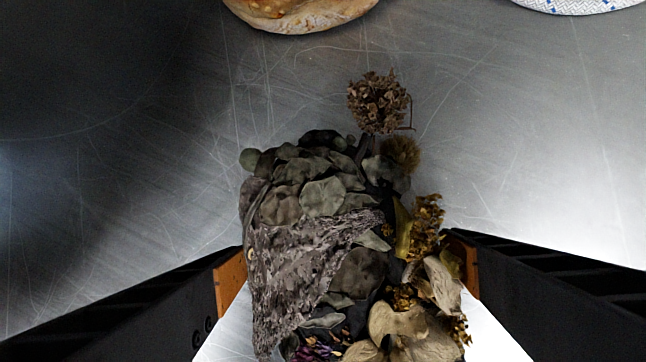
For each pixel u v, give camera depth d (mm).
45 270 138
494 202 115
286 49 131
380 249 91
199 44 137
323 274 91
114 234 134
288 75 130
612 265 56
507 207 114
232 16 136
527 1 114
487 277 74
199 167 132
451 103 120
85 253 136
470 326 112
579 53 115
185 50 137
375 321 90
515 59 118
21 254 140
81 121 141
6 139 146
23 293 138
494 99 118
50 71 146
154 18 141
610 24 114
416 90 122
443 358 80
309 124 127
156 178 134
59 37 147
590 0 110
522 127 115
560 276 54
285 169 96
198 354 125
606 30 114
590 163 111
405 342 87
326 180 91
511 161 115
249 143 130
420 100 121
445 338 76
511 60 118
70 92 144
